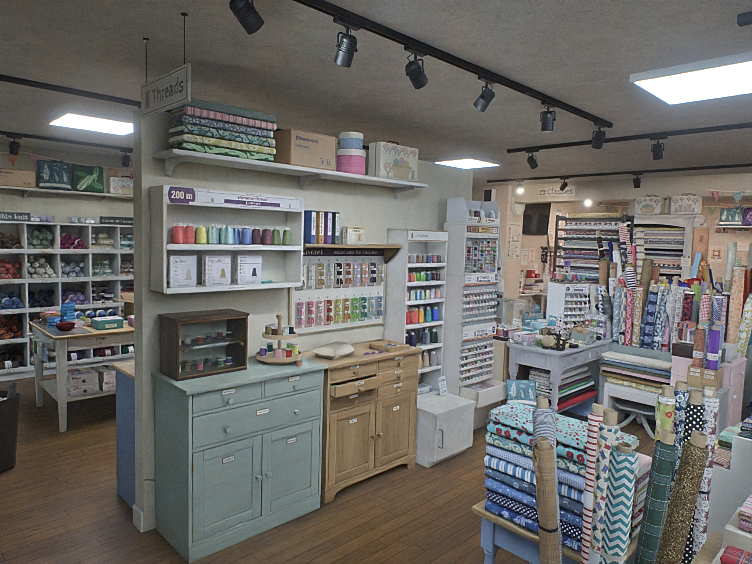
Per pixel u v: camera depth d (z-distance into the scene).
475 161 5.558
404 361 3.604
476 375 4.461
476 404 4.159
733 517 1.457
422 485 3.479
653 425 4.774
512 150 4.933
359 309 3.792
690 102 3.156
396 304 3.908
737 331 4.384
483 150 5.081
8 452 3.488
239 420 2.716
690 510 1.330
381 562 2.644
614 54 2.395
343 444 3.277
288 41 2.359
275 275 3.287
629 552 1.840
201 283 2.950
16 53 2.640
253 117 2.827
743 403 4.488
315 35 2.278
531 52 2.403
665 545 1.368
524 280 9.703
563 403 4.438
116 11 2.091
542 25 2.099
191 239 2.814
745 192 6.055
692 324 4.196
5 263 5.607
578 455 1.812
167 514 2.748
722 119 3.552
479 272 4.359
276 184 3.247
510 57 2.477
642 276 5.097
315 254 3.475
